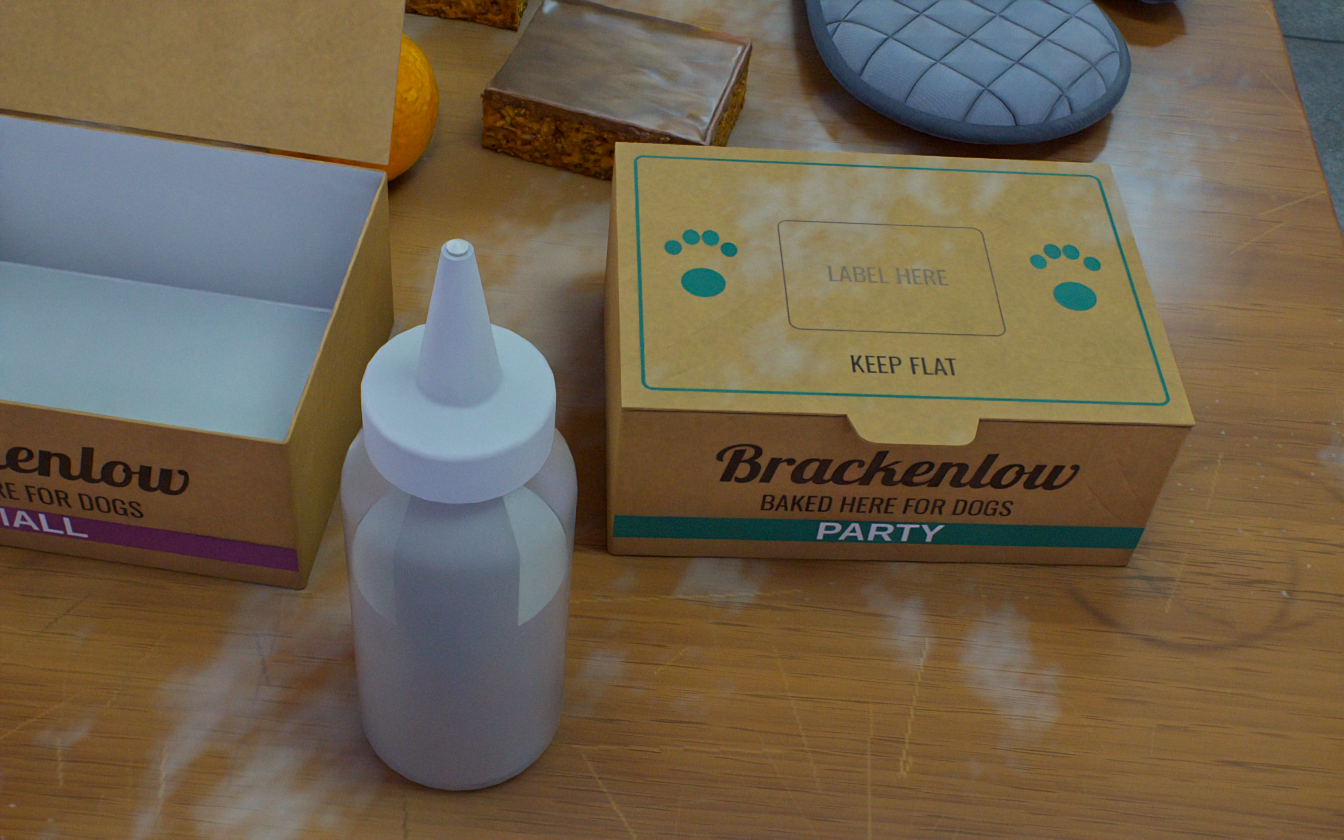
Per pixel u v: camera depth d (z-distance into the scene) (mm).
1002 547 543
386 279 572
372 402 386
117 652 497
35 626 500
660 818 476
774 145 685
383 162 548
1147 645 533
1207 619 542
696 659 514
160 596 511
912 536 536
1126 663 527
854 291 528
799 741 498
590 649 513
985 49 696
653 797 481
